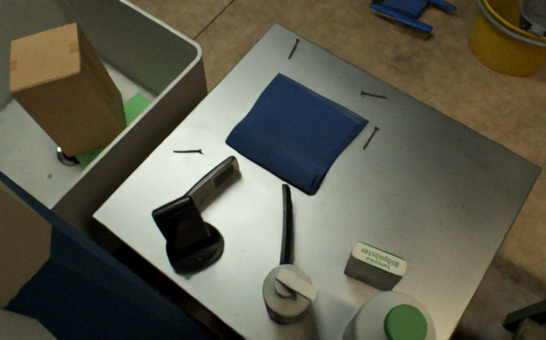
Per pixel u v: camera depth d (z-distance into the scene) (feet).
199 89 3.205
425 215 2.412
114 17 3.490
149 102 4.030
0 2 3.563
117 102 3.833
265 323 2.199
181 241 2.194
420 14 6.761
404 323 1.473
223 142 2.635
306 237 2.376
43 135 3.947
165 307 1.842
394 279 2.008
